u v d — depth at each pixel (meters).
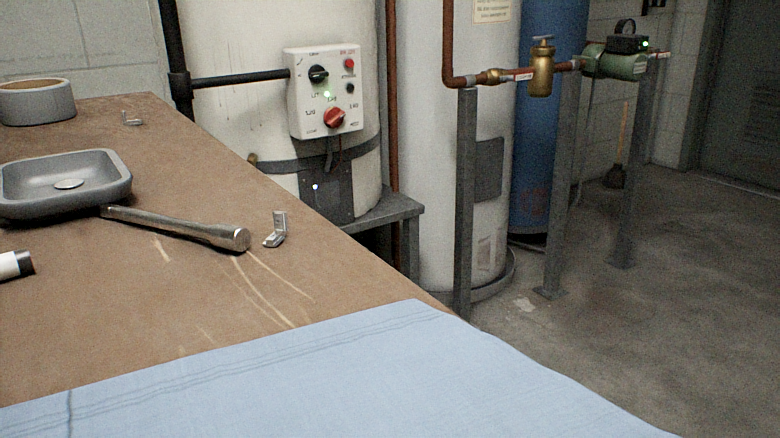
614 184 2.945
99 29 1.648
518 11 1.757
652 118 3.198
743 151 2.946
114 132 0.727
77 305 0.350
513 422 0.249
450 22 1.436
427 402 0.261
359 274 0.377
